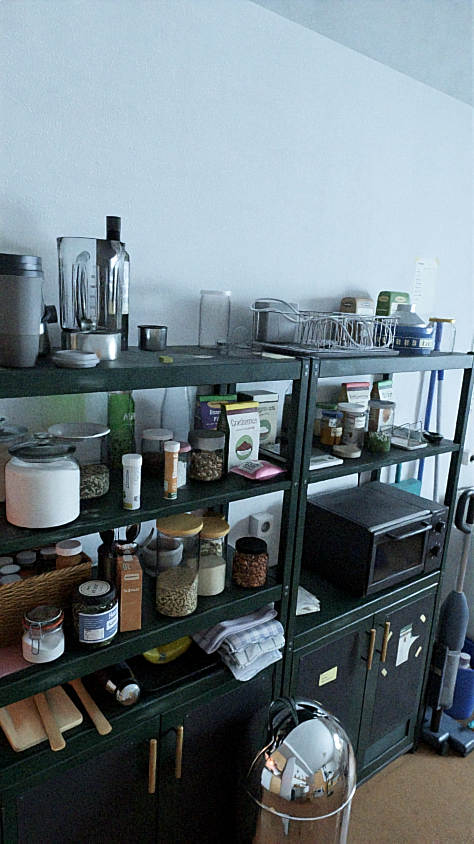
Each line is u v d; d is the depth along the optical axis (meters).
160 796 1.412
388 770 2.167
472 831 1.938
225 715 1.499
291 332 1.685
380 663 1.942
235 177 1.596
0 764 1.131
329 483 2.146
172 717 1.380
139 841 1.400
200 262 1.584
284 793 1.316
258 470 1.413
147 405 1.576
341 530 1.861
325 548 1.928
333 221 1.869
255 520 1.895
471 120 2.214
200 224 1.558
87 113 1.309
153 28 1.362
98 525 1.136
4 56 1.181
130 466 1.186
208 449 1.382
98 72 1.305
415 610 2.015
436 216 2.206
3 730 1.211
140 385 1.127
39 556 1.421
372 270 2.040
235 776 1.580
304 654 1.660
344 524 1.849
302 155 1.729
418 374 2.358
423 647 2.113
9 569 1.284
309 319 1.626
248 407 1.512
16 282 0.971
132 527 1.464
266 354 1.483
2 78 1.187
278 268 1.765
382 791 2.073
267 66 1.584
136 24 1.335
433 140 2.098
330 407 1.902
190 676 1.400
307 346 1.621
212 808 1.547
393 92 1.914
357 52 1.778
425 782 2.123
